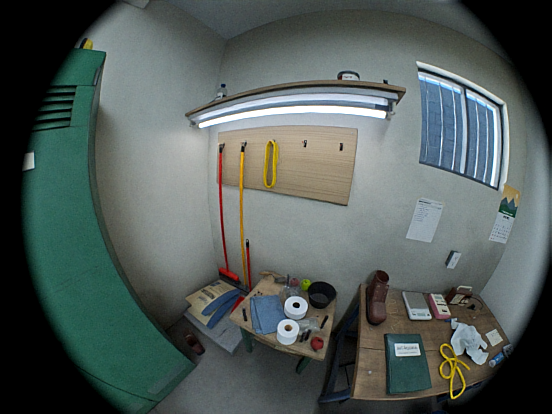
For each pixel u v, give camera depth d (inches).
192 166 38.12
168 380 11.26
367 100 17.05
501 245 11.94
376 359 12.70
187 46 19.99
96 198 10.06
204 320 34.78
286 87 19.35
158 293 29.39
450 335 10.72
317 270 36.55
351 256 32.00
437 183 20.62
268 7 16.78
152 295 27.29
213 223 48.98
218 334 33.04
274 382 22.40
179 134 31.01
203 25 18.99
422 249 24.45
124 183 20.09
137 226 24.43
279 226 37.84
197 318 34.95
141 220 25.44
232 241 46.88
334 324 39.17
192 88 28.83
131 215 22.72
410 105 19.18
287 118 30.29
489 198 13.88
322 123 27.73
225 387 18.21
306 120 28.83
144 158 23.68
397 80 18.50
